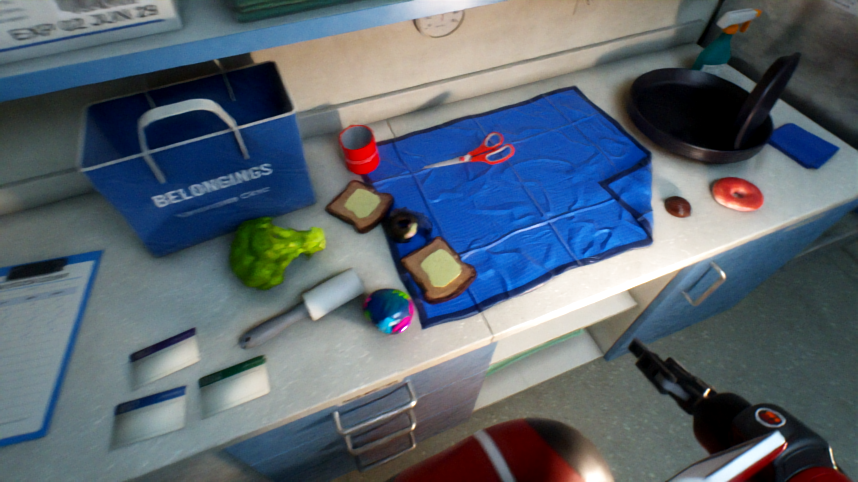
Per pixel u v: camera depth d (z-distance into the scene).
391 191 1.031
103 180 0.737
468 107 1.237
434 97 1.215
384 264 0.901
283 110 1.000
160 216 0.839
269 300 0.851
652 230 0.937
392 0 0.648
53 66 0.544
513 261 0.898
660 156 1.096
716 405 0.510
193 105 0.693
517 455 0.493
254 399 0.731
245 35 0.595
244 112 0.967
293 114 0.808
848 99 1.118
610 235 0.938
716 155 1.024
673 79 1.247
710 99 1.198
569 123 1.183
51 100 0.883
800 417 1.438
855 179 1.036
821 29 1.134
